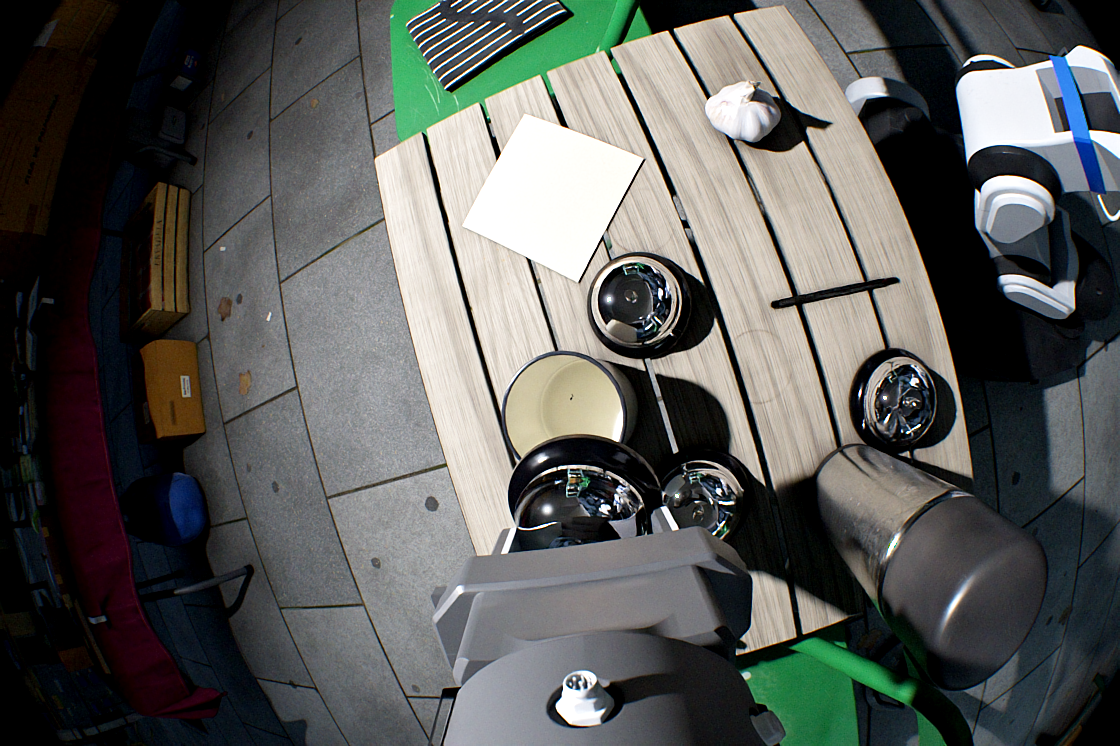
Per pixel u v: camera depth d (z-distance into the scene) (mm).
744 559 387
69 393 731
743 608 169
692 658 103
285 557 1269
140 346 1532
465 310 452
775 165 381
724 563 167
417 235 466
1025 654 690
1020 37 656
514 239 437
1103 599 552
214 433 1356
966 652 113
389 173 477
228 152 1379
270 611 1303
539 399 423
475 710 95
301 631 1266
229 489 1338
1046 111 224
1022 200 308
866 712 846
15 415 1955
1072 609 629
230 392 1328
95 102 773
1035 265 488
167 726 1818
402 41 650
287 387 1252
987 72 293
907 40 819
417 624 1147
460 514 1111
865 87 723
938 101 810
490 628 145
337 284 1206
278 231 1276
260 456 1288
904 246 351
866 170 358
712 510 351
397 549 1157
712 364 397
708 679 97
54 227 683
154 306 1232
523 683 97
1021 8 611
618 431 414
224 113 1411
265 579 1301
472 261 450
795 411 379
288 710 1319
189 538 1253
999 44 705
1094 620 556
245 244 1319
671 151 404
